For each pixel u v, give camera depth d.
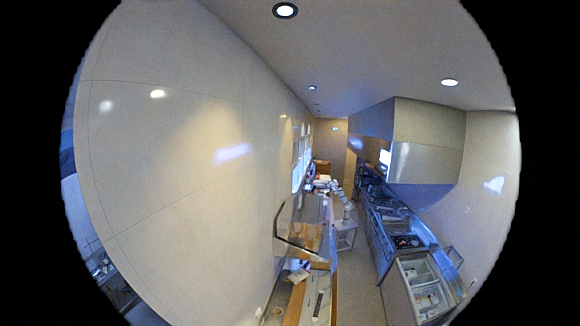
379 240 2.341
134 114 0.208
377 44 0.524
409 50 0.489
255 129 0.813
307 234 1.152
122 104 0.175
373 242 2.550
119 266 0.133
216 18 0.369
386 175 1.625
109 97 0.142
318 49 0.665
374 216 2.821
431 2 0.155
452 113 1.215
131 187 0.210
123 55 0.141
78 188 0.692
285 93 1.372
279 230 1.201
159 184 0.285
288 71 1.019
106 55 0.098
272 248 1.230
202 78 0.392
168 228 0.299
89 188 0.110
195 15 0.282
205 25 0.336
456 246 1.055
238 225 0.668
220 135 0.522
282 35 0.544
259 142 0.879
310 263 1.541
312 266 1.520
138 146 0.227
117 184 0.177
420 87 0.940
